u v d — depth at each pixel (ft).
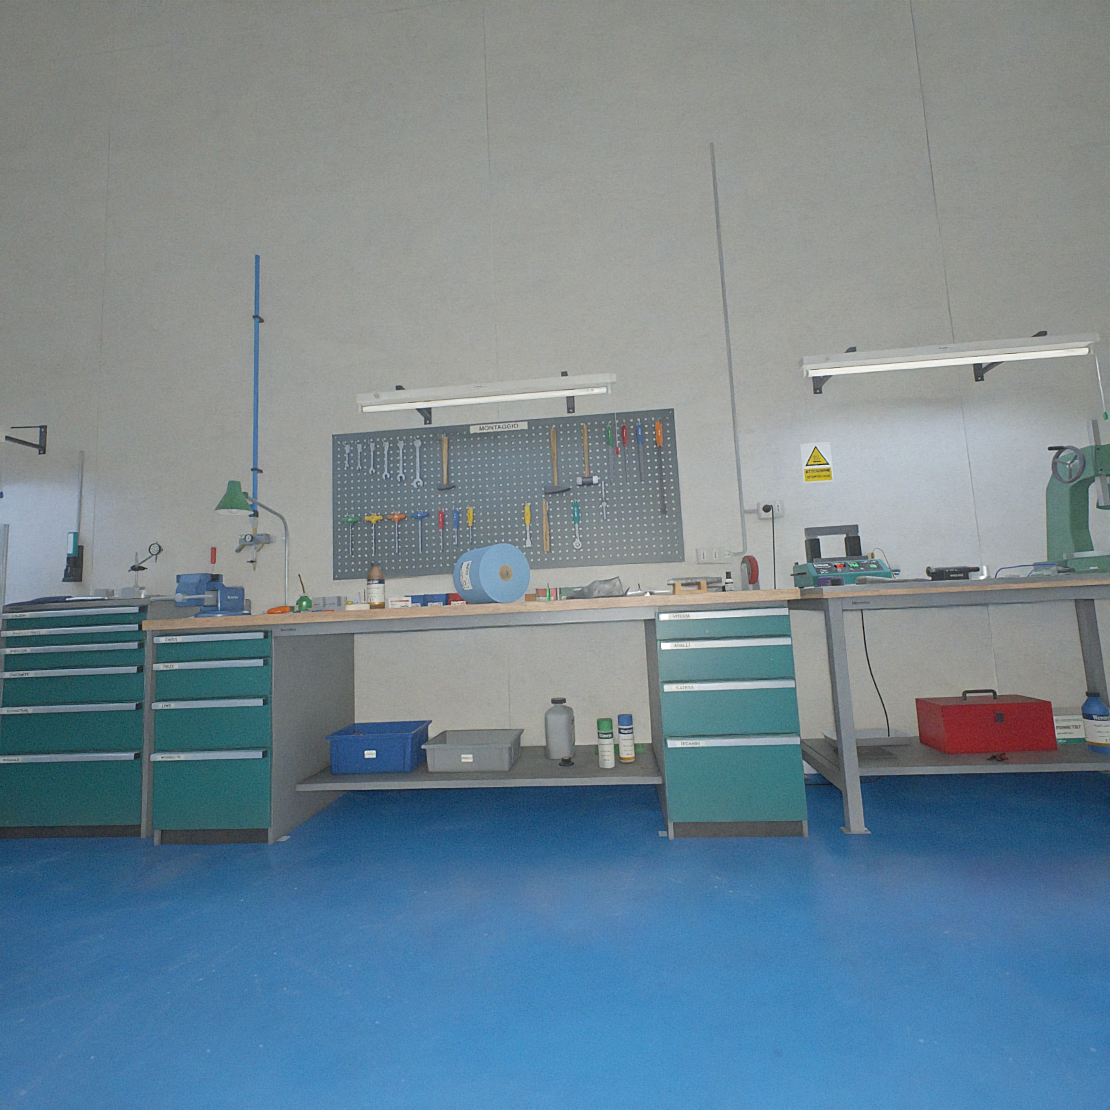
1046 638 8.931
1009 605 9.030
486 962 4.583
